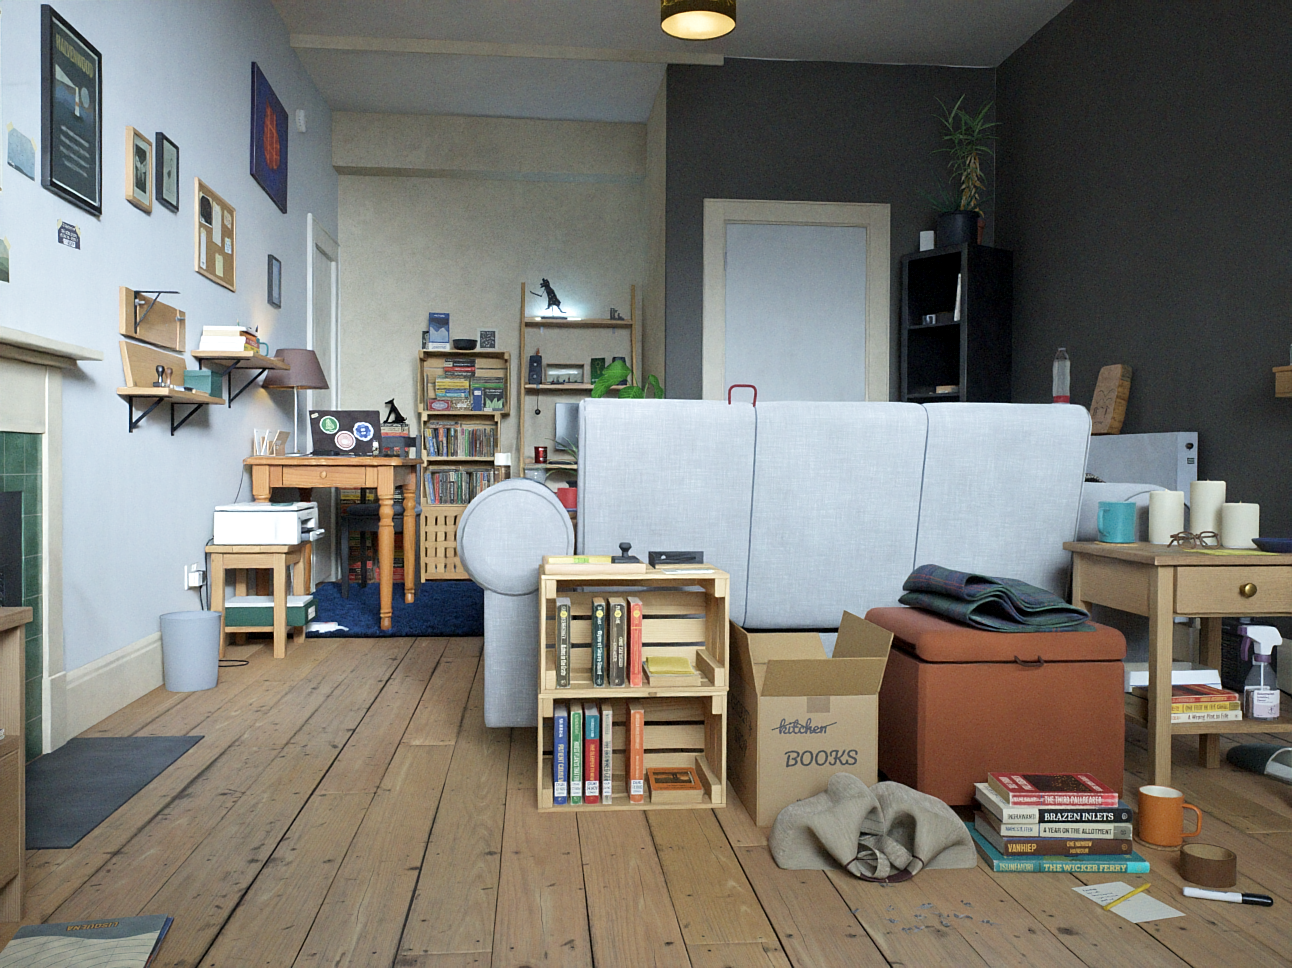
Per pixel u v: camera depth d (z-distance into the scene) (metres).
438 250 6.839
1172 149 4.194
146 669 3.402
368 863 1.986
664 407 2.647
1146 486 2.771
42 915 1.751
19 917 1.723
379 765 2.625
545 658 2.415
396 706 3.256
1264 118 3.664
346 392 6.798
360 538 6.009
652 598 2.538
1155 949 1.652
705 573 2.322
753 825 2.206
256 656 4.071
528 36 5.441
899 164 5.771
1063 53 5.065
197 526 3.975
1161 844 2.081
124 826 2.178
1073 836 1.986
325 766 2.614
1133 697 2.402
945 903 1.820
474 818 2.239
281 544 4.078
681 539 2.717
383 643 4.377
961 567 2.811
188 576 3.845
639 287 6.968
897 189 5.772
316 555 6.163
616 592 2.528
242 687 3.516
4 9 2.518
